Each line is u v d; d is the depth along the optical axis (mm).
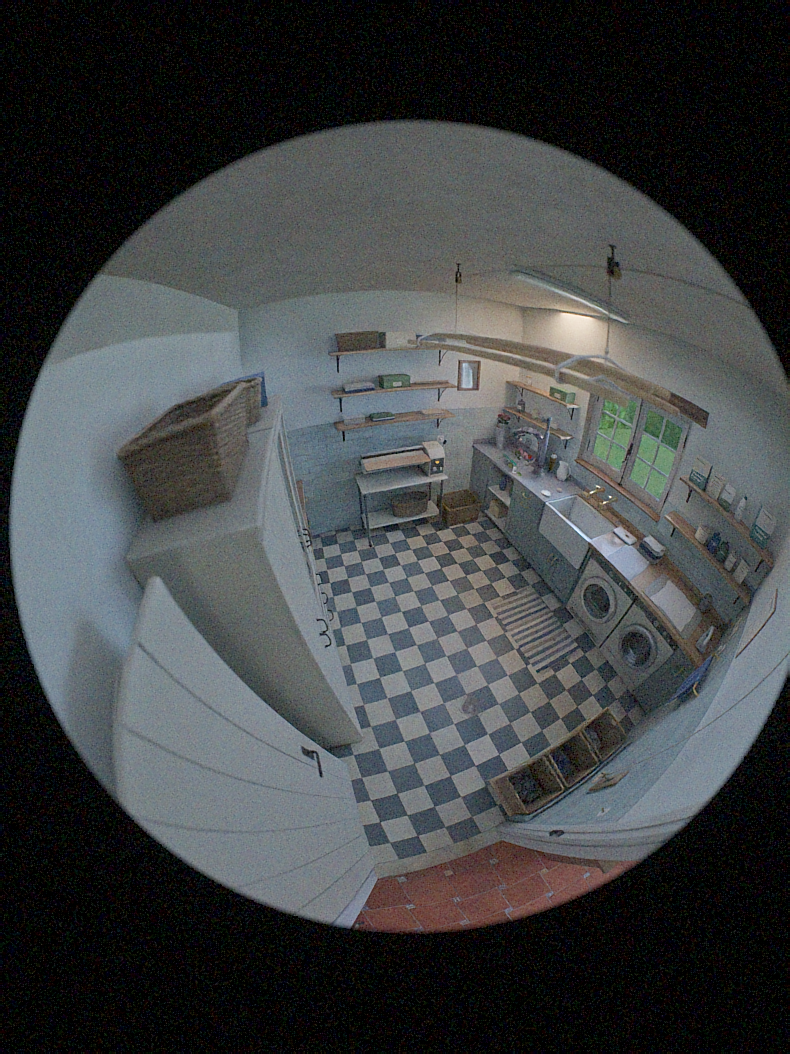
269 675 946
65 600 222
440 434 3554
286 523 1166
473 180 280
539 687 2128
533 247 702
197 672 445
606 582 2174
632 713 1720
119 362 415
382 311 2462
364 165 218
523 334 3042
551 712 1924
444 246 880
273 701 1074
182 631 439
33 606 114
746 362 556
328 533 3762
